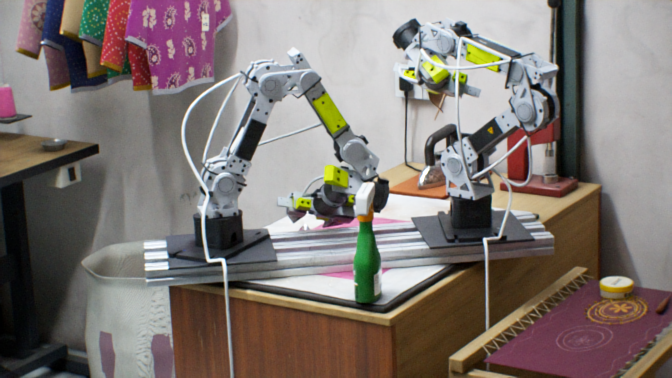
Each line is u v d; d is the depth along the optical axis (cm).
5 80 490.8
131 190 471.9
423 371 308.7
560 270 363.5
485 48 309.0
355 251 317.3
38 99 484.6
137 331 429.9
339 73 418.7
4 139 473.5
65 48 414.1
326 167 320.9
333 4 414.2
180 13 406.8
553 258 359.1
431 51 322.8
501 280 335.6
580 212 370.2
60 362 484.2
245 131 313.8
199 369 325.5
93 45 411.9
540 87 308.9
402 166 405.5
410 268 317.8
